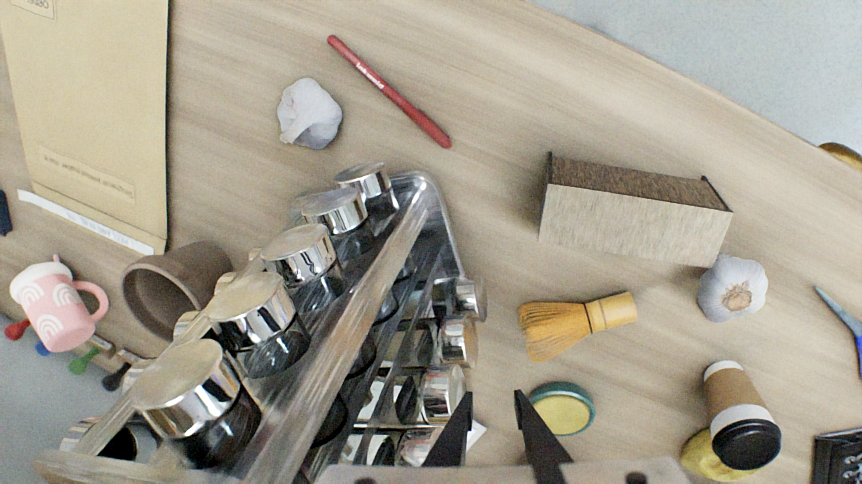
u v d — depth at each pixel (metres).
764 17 1.009
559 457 0.163
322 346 0.247
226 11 0.388
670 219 0.330
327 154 0.444
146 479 0.171
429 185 0.415
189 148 0.472
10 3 0.403
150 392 0.176
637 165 0.389
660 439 0.555
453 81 0.386
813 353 0.447
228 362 0.194
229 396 0.187
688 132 0.365
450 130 0.408
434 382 0.312
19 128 0.508
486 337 0.521
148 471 0.175
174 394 0.171
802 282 0.409
